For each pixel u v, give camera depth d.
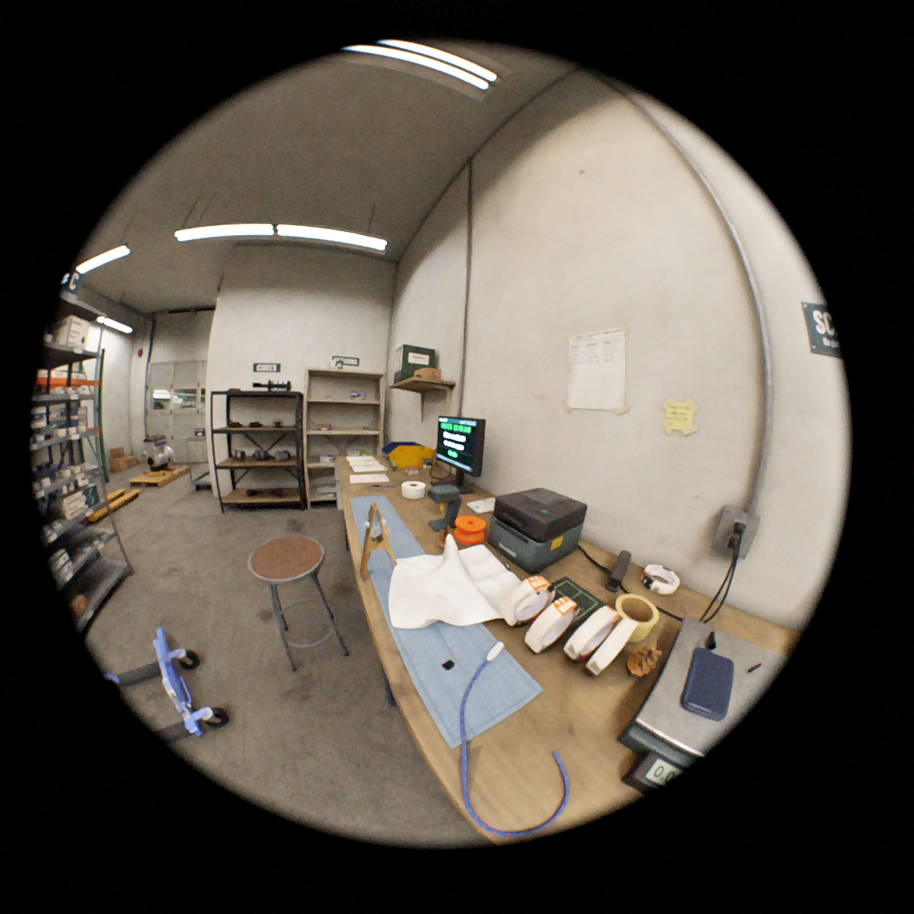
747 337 0.204
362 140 0.793
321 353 2.704
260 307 2.171
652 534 0.460
